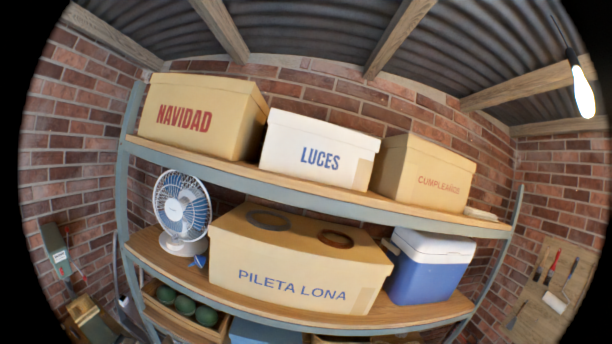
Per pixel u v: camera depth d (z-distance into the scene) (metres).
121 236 0.371
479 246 0.836
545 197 0.491
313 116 0.768
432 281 0.504
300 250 0.439
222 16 0.421
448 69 0.601
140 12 0.282
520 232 0.651
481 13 0.230
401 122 0.779
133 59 0.507
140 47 0.497
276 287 0.441
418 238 0.526
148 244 0.453
